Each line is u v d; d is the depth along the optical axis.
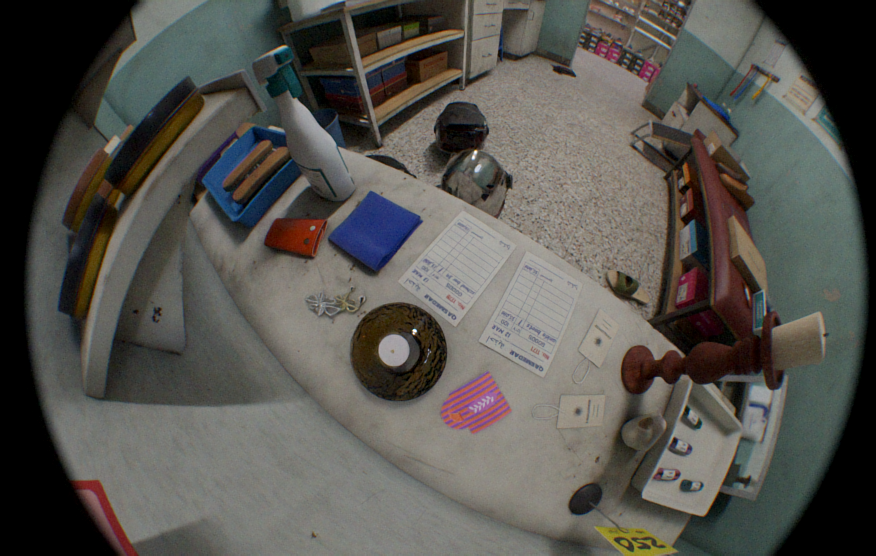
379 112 0.987
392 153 1.099
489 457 0.248
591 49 2.109
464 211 0.354
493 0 0.747
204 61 0.313
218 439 0.092
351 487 0.154
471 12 0.770
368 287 0.319
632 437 0.211
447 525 0.165
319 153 0.263
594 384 0.272
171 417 0.067
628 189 1.045
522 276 0.320
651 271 0.883
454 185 0.647
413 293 0.314
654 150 1.213
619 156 1.141
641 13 1.088
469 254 0.331
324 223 0.346
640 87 1.781
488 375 0.279
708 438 0.210
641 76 1.959
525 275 0.320
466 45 1.020
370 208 0.352
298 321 0.303
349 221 0.345
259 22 0.373
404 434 0.258
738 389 0.329
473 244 0.336
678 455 0.213
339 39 0.646
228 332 0.223
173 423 0.065
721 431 0.207
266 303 0.312
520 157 1.086
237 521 0.051
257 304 0.312
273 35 0.494
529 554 0.146
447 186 0.672
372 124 0.959
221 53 0.356
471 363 0.286
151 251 0.071
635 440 0.205
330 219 0.357
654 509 0.185
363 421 0.263
